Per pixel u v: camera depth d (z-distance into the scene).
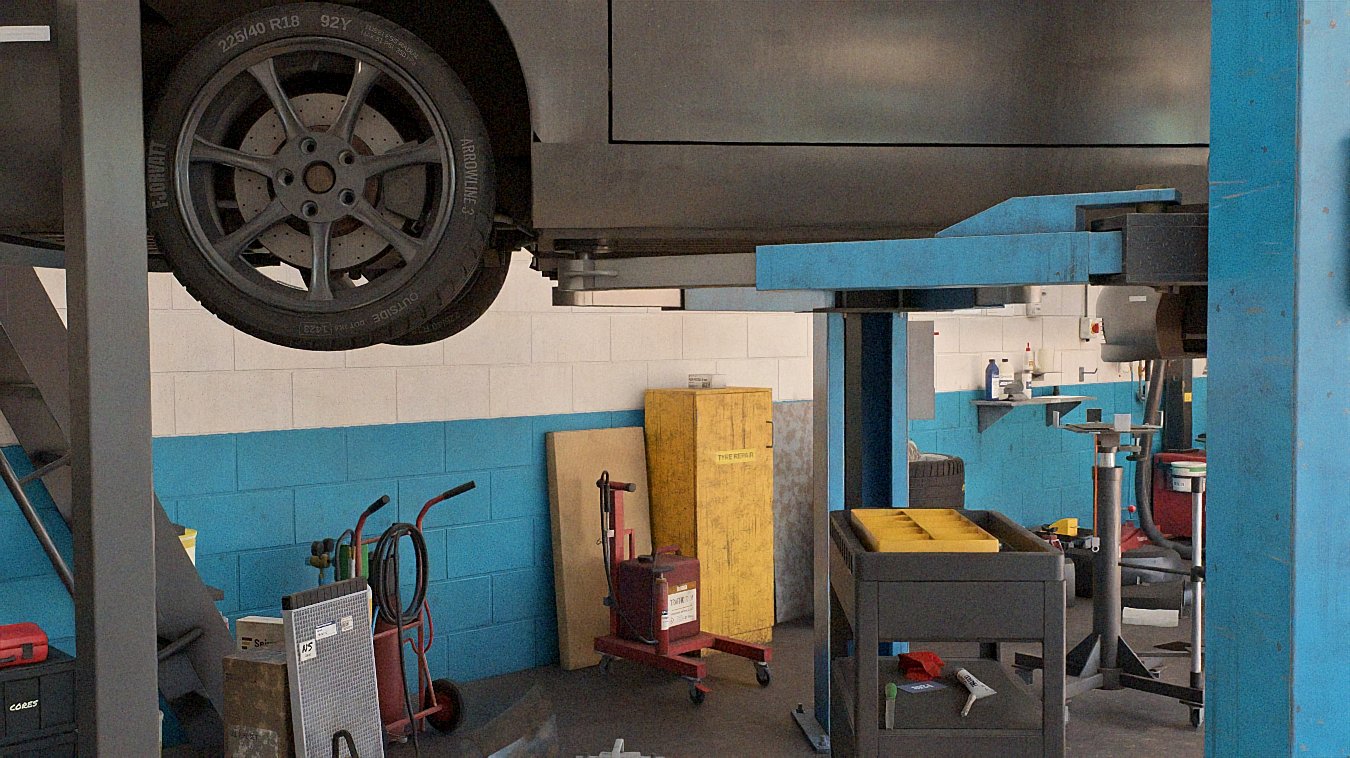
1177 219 2.008
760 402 6.170
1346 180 1.763
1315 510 1.779
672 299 4.075
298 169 2.357
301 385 5.025
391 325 2.362
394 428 5.300
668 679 5.585
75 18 2.058
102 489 2.097
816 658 4.892
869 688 2.878
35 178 2.300
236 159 2.337
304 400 5.035
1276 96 1.809
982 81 2.448
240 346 4.860
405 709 5.173
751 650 5.477
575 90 2.349
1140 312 6.701
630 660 5.917
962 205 2.486
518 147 2.756
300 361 5.021
